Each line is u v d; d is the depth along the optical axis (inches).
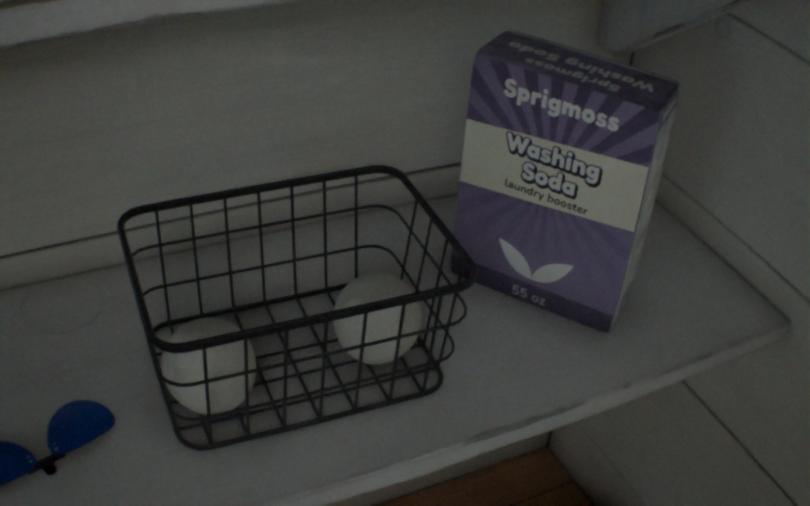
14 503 22.37
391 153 34.51
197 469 24.24
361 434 25.88
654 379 28.79
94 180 29.41
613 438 44.11
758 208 32.20
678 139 35.72
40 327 28.32
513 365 28.73
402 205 35.84
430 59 32.97
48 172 28.43
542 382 28.17
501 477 48.14
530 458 49.39
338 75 31.61
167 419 25.66
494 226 30.51
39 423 24.90
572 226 28.91
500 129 28.59
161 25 27.60
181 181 31.03
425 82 33.43
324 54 30.90
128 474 23.80
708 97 33.54
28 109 26.93
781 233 31.30
